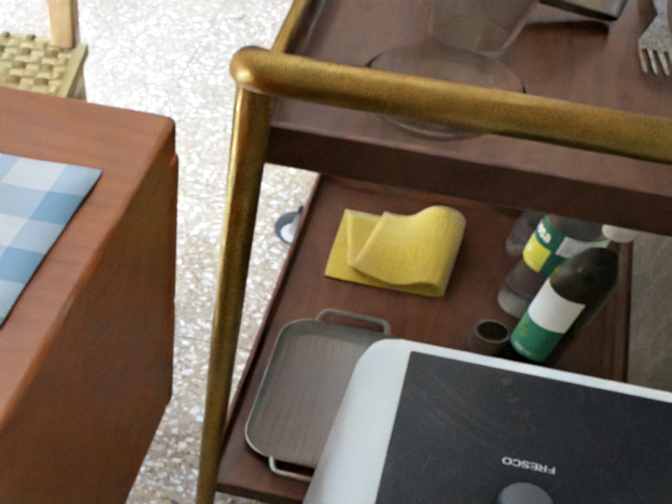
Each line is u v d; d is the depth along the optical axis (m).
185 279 1.364
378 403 0.359
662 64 0.570
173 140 0.391
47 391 0.325
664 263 1.194
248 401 1.030
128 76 1.672
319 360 1.066
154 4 1.825
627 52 0.589
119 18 1.788
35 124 0.378
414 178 0.502
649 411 0.360
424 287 1.146
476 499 0.332
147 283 0.433
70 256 0.332
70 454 0.387
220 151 1.551
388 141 0.488
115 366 0.420
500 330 1.084
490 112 0.389
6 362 0.301
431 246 1.142
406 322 1.114
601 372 1.074
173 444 1.183
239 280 0.596
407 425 0.351
